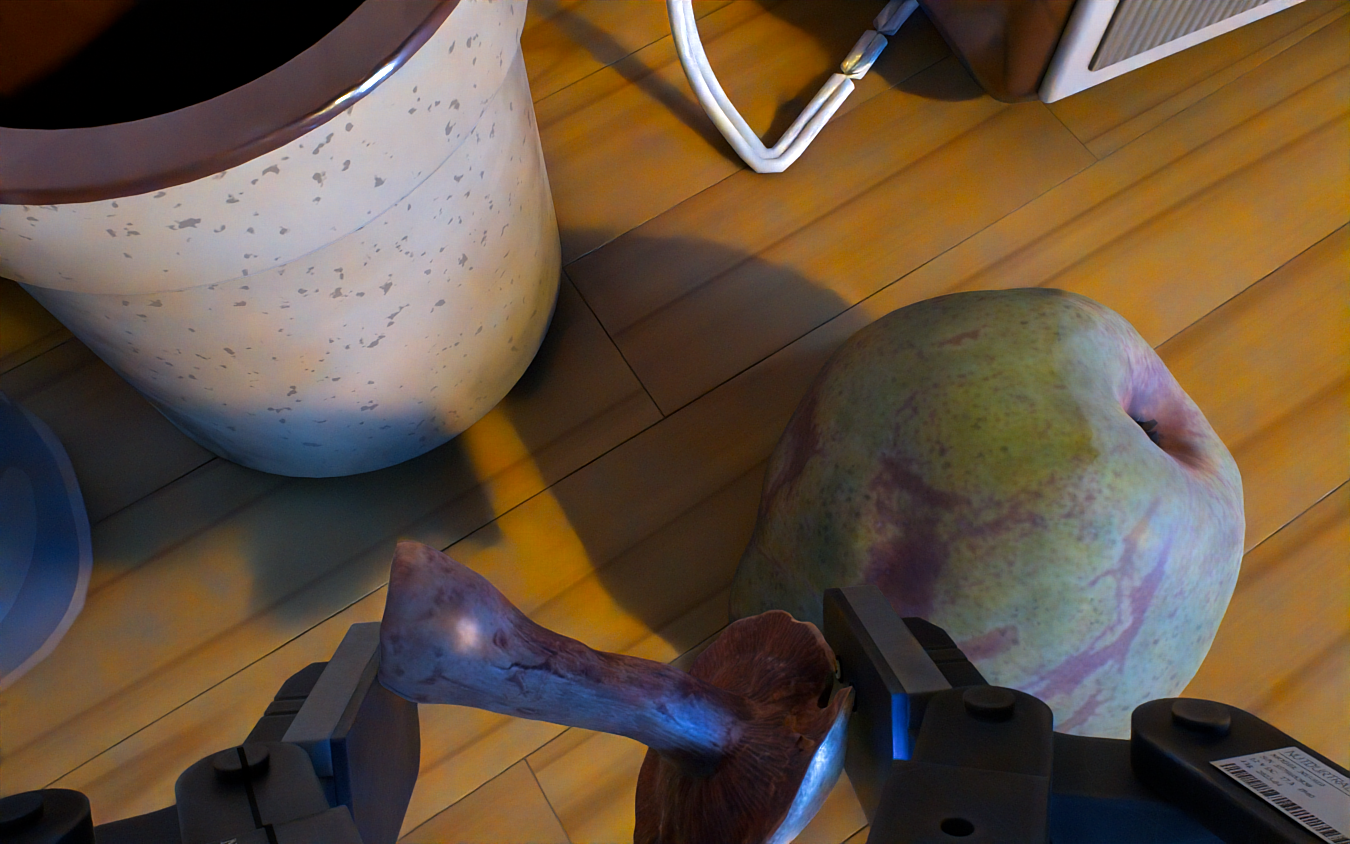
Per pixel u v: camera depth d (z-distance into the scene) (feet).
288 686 0.446
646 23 0.906
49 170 0.414
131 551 0.729
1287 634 0.692
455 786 0.664
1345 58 0.877
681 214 0.829
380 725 0.422
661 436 0.755
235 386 0.591
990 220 0.822
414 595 0.407
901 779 0.286
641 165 0.848
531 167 0.641
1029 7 0.728
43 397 0.776
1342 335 0.777
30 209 0.416
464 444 0.755
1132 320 0.785
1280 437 0.747
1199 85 0.869
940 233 0.818
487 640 0.414
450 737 0.676
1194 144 0.846
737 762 0.439
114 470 0.752
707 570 0.716
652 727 0.435
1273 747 0.324
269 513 0.738
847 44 0.893
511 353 0.712
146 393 0.647
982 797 0.275
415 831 0.654
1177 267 0.802
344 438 0.668
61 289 0.476
